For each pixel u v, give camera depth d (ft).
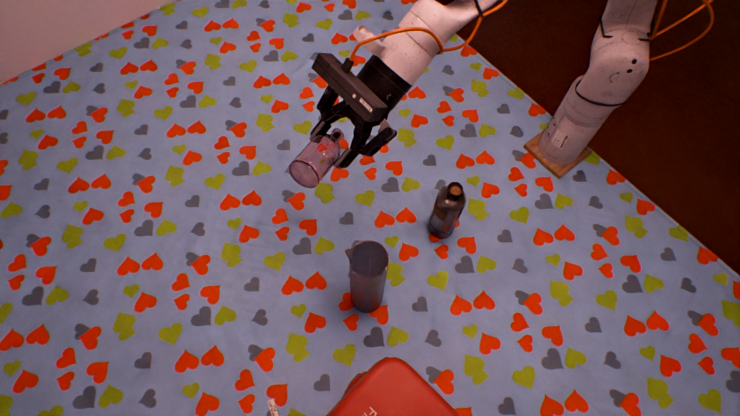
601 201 3.518
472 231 3.401
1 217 3.405
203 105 3.853
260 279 3.229
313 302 3.165
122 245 3.324
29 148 3.657
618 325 3.124
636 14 2.649
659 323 3.133
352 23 4.264
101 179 3.548
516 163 3.651
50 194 3.489
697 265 3.311
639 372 2.998
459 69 4.048
